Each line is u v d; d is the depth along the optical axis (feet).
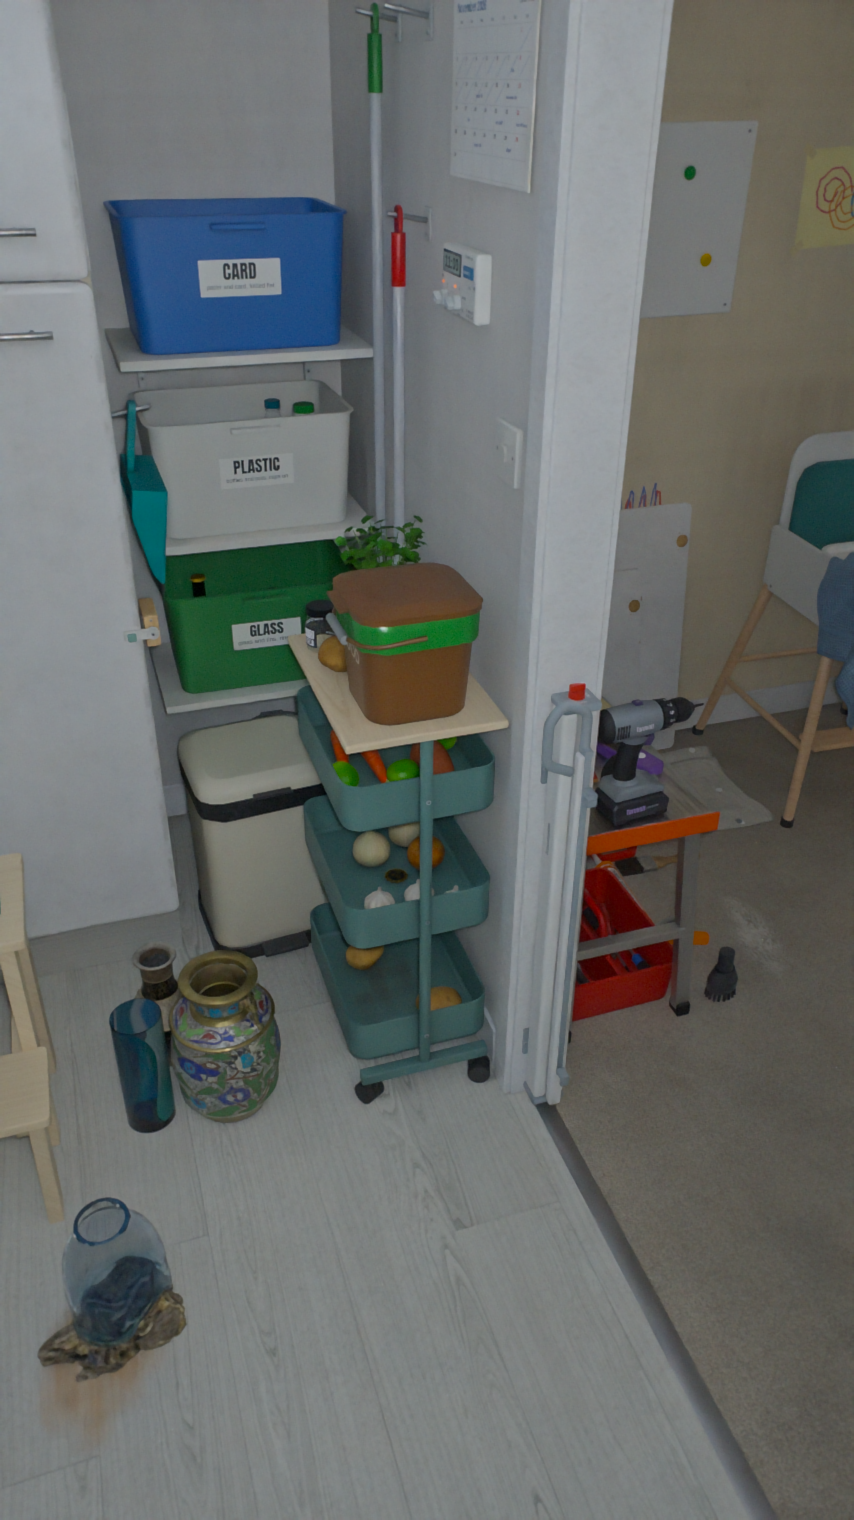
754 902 8.721
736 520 10.038
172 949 6.982
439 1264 6.056
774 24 8.057
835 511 9.706
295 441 7.409
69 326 5.790
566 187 4.432
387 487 7.573
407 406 6.869
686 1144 6.742
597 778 7.148
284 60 7.212
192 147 7.285
